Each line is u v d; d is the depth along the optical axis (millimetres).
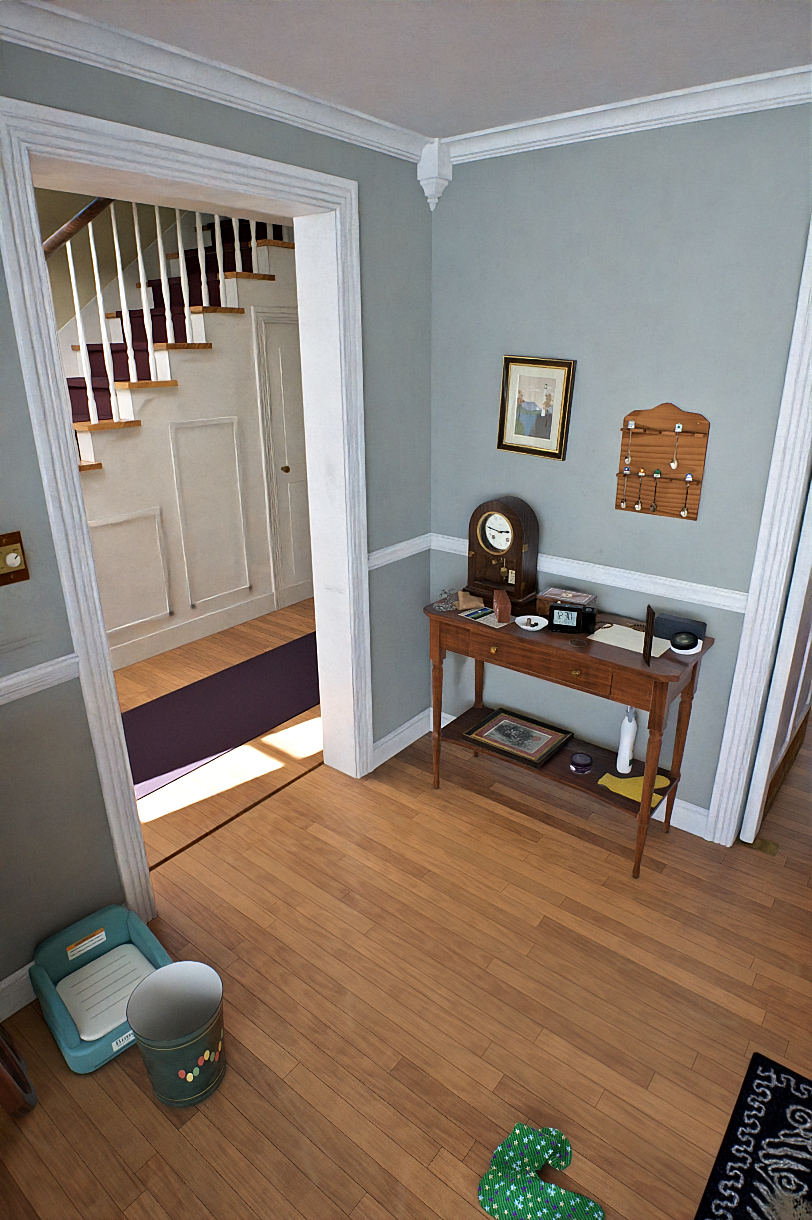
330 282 2185
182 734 3133
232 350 3930
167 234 4466
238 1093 1615
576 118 2024
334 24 1445
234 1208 1389
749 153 1819
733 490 2089
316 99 1873
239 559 4299
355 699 2691
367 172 2167
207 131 1721
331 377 2294
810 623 2377
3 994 1773
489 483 2618
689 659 2073
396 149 2226
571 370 2263
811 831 2489
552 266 2236
